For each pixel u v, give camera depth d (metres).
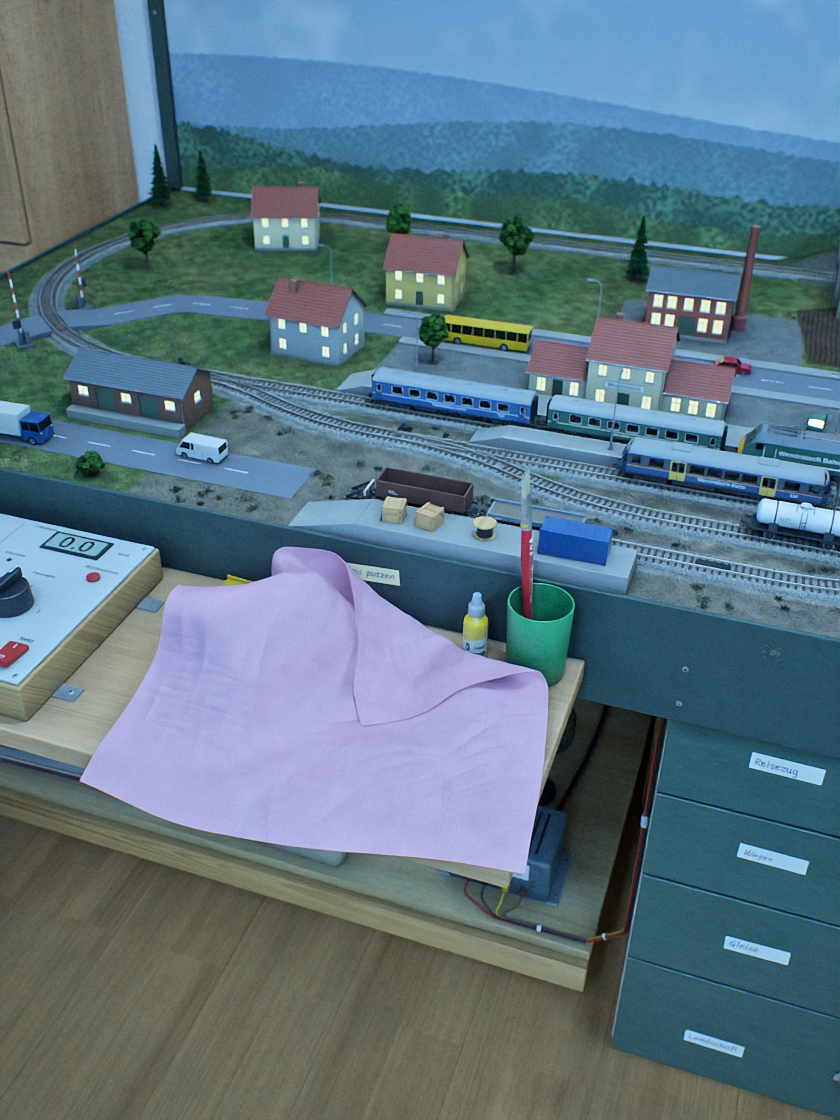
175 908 1.810
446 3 1.914
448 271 1.702
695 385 1.409
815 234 1.909
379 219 2.100
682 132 1.895
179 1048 1.606
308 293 1.551
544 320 1.708
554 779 1.814
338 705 1.079
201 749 1.020
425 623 1.201
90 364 1.405
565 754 1.863
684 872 1.315
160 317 1.701
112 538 1.250
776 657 1.075
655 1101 1.547
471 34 1.926
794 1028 1.392
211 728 1.027
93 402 1.413
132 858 1.895
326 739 1.045
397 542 1.171
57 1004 1.662
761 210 1.918
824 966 1.318
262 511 1.235
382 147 2.084
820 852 1.230
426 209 2.118
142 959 1.729
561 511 1.191
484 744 1.030
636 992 1.457
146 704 1.056
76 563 1.208
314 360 1.569
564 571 1.120
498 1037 1.625
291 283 1.549
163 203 2.169
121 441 1.366
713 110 1.861
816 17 1.742
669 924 1.369
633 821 1.977
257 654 1.040
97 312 1.712
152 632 1.182
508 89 1.954
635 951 1.416
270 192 1.943
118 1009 1.656
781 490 1.225
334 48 2.018
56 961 1.724
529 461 1.320
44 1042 1.611
